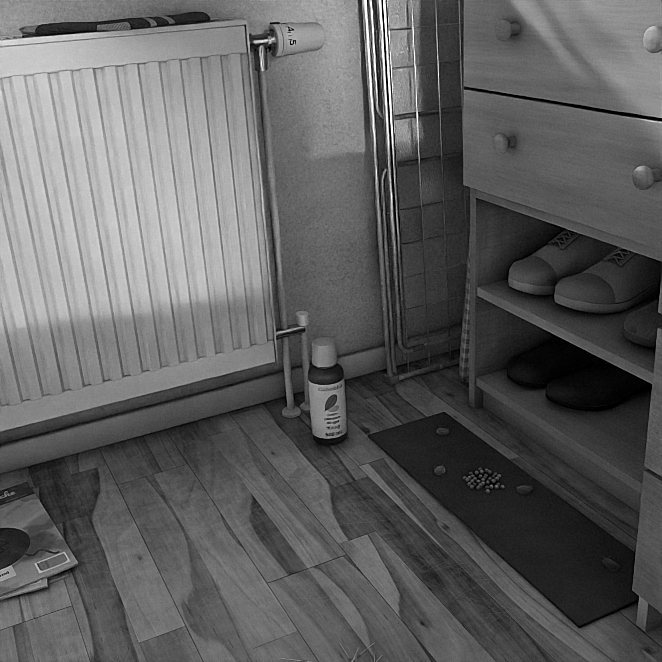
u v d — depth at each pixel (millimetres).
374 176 1651
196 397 1681
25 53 1237
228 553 1308
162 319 1466
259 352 1571
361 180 1701
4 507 1437
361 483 1463
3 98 1243
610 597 1165
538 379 1584
